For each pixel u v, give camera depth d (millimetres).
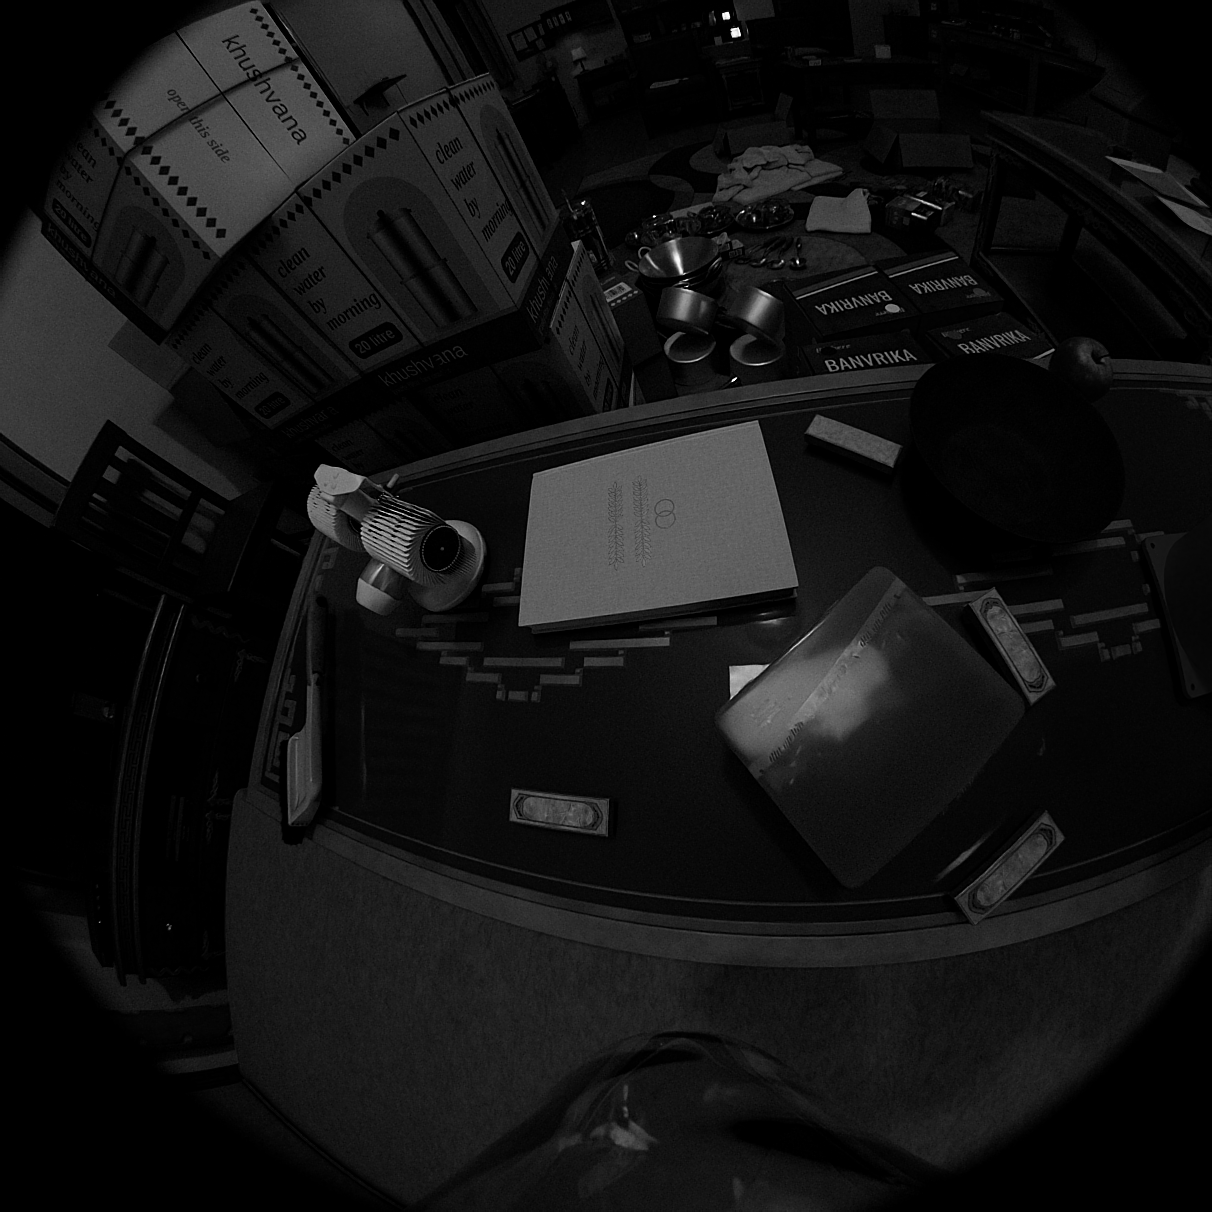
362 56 1503
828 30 2908
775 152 1701
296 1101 260
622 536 327
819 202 1535
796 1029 251
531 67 3647
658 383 1171
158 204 185
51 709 428
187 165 187
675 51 2421
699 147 2416
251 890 486
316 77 1048
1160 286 370
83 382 680
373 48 1560
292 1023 348
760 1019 266
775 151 1720
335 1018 347
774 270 1401
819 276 671
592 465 370
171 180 179
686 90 2472
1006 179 1323
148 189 166
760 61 2353
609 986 320
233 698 865
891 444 298
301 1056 314
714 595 282
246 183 254
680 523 316
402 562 265
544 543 349
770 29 2116
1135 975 124
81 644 572
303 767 335
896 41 2572
